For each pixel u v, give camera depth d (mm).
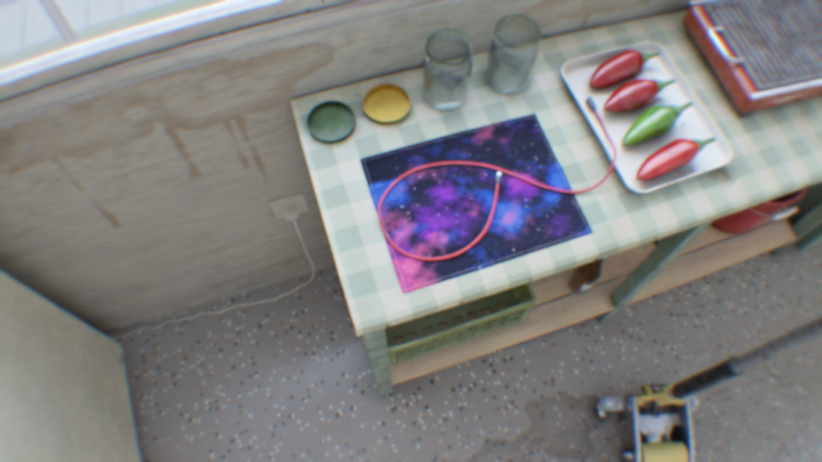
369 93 1078
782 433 1645
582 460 1618
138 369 1696
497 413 1673
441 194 995
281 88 1055
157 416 1640
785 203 1519
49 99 884
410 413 1669
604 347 1761
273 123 1136
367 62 1069
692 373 1727
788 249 1912
